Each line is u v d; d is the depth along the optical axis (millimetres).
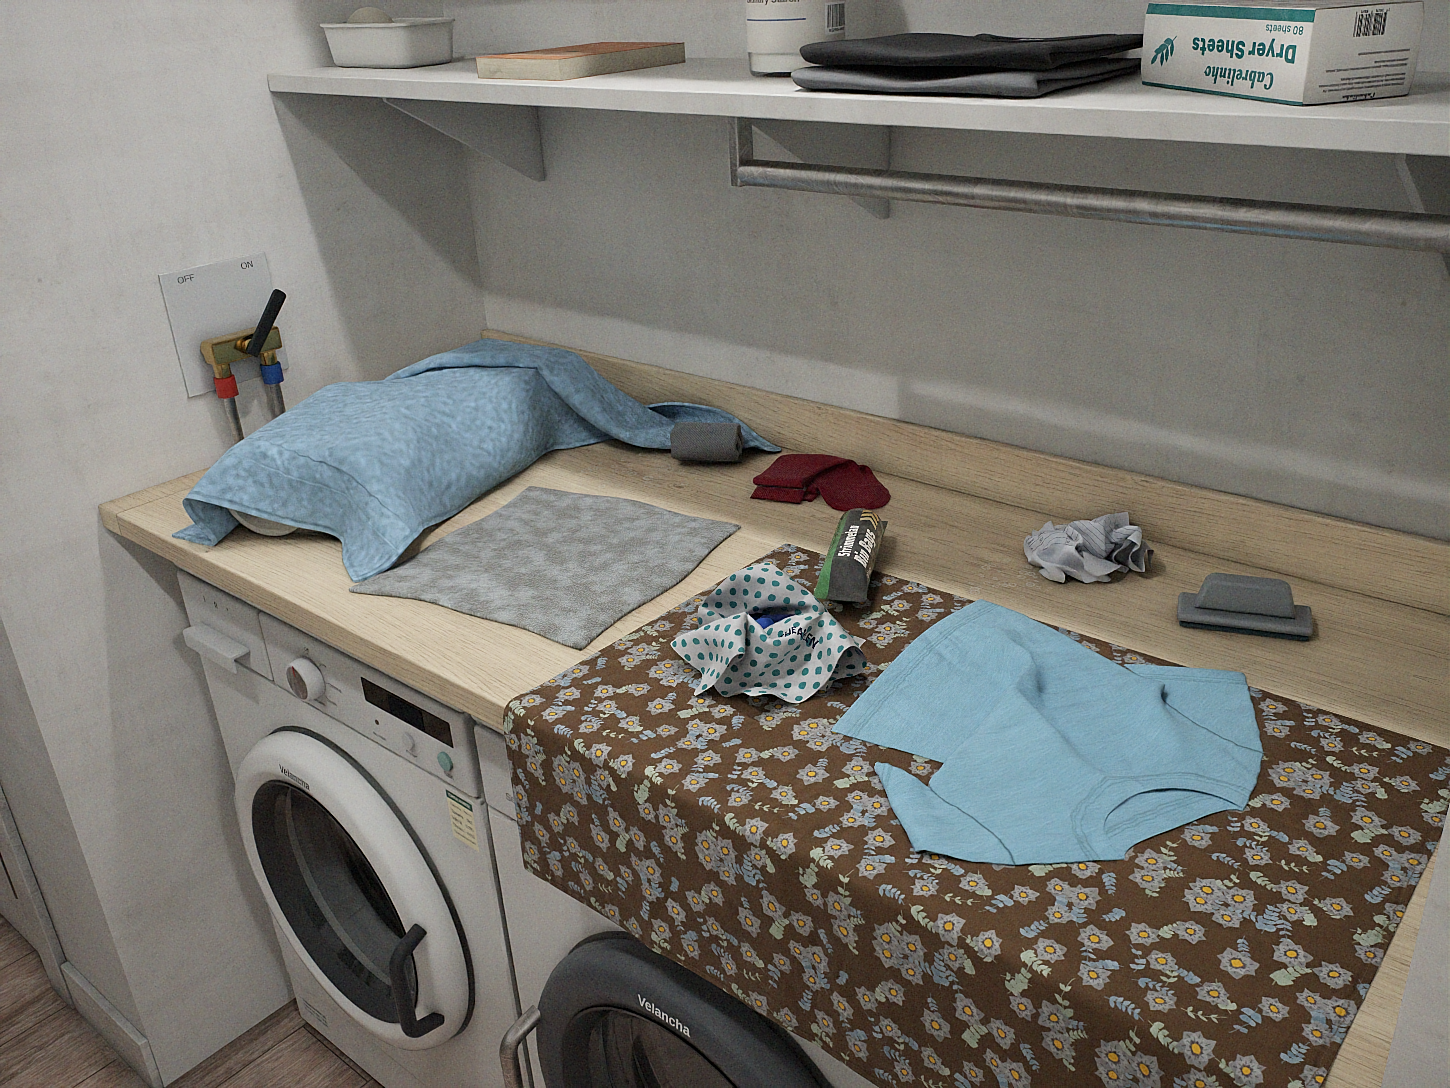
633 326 1791
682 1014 1125
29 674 1584
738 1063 1094
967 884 881
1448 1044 475
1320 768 983
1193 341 1267
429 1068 1695
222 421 1702
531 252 1876
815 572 1329
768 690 1089
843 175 1120
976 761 994
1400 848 895
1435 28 1038
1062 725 1047
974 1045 866
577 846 1117
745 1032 1102
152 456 1638
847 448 1591
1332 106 884
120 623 1660
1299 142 858
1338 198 1132
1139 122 924
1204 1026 756
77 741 1654
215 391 1683
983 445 1456
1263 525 1271
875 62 1072
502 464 1565
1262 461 1266
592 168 1730
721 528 1430
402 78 1463
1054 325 1361
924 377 1497
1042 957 812
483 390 1586
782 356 1630
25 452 1515
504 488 1581
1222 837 914
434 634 1247
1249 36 923
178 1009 1877
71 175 1479
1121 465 1370
